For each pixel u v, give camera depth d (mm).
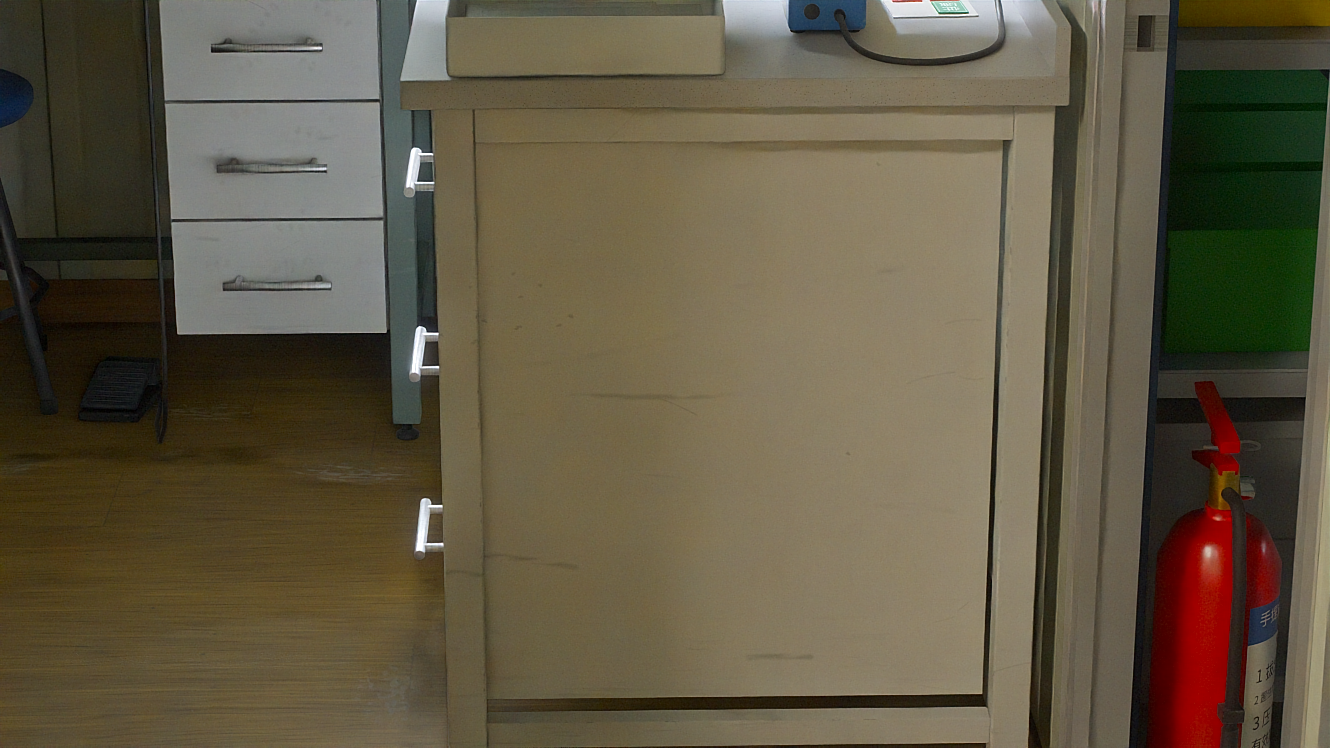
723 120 3107
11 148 4910
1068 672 3248
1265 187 3527
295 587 4027
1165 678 3338
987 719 3337
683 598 3321
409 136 4362
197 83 4331
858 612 3331
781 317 3218
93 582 4042
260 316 4447
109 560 4109
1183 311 3413
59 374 4775
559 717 3337
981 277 3209
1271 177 3564
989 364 3241
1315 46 3262
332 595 4004
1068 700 3251
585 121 3104
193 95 4336
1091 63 3056
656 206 3175
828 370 3239
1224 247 3386
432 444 4501
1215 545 3274
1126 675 3227
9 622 3926
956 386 3248
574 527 3290
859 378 3242
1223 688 3309
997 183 3176
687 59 3069
